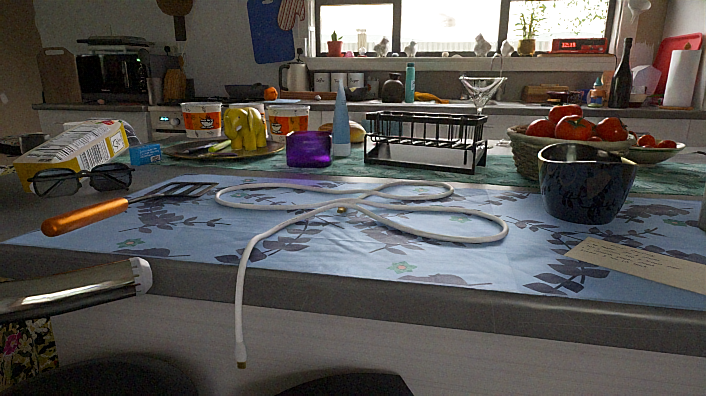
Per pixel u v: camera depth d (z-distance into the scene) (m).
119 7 3.063
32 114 3.436
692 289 0.380
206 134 1.253
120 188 0.701
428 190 0.701
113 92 2.790
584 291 0.377
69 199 0.645
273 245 0.474
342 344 0.761
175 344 0.835
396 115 0.856
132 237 0.495
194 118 1.232
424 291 0.387
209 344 0.819
